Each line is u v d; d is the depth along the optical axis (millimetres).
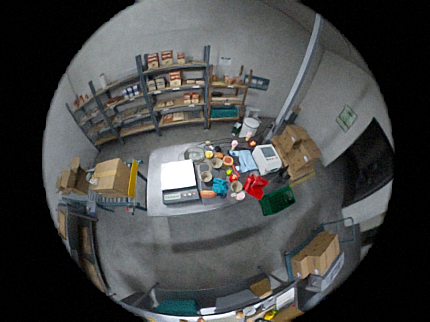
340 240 897
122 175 705
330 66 971
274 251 1139
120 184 650
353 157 3219
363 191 1200
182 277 822
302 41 863
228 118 2364
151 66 1058
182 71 1547
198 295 540
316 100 2061
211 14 593
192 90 1980
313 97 2129
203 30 890
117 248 789
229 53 1393
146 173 1712
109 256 600
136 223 1184
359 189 1596
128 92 1204
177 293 509
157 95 1805
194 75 1693
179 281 764
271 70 1769
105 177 564
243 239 1284
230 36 1058
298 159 1816
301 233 1279
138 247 956
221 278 879
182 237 1224
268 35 974
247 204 1614
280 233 1323
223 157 1072
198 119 2226
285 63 1558
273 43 1134
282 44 1111
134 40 596
